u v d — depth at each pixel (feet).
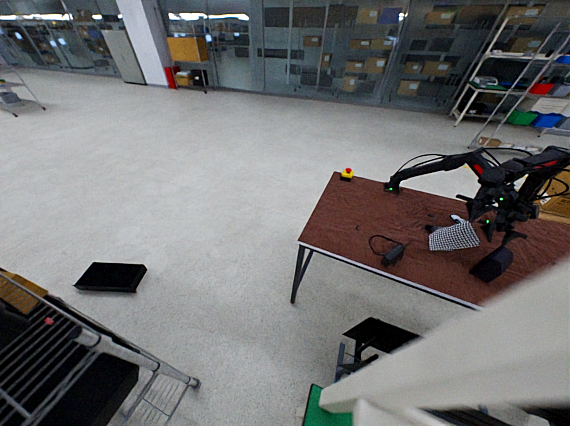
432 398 0.624
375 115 15.913
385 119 15.248
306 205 7.921
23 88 21.692
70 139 12.269
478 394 0.488
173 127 13.797
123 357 1.896
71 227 6.989
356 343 3.318
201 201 8.058
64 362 2.204
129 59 21.529
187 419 3.613
